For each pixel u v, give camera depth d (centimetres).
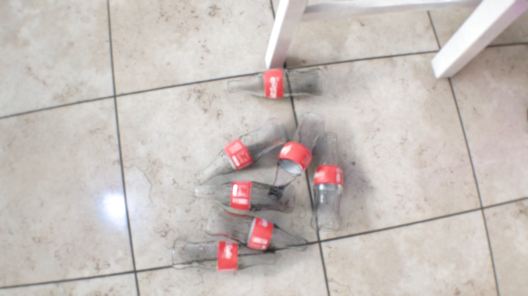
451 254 81.7
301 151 77.7
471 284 80.6
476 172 85.1
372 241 81.9
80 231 81.0
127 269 79.8
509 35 91.8
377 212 83.0
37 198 82.0
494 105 88.2
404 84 88.4
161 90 86.9
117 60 88.0
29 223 81.0
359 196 83.6
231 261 75.7
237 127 85.7
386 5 70.8
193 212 82.3
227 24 90.1
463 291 80.3
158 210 82.2
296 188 83.6
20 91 86.3
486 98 88.4
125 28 89.5
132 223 81.6
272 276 80.2
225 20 90.3
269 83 82.4
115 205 82.2
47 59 87.8
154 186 83.1
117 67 87.7
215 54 88.7
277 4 91.3
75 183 82.8
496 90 88.9
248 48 89.1
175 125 85.5
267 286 79.9
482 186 84.5
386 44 90.1
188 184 83.3
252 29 90.0
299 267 80.7
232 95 87.0
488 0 65.3
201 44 89.1
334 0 91.9
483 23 68.2
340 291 79.9
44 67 87.4
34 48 88.3
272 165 84.4
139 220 81.7
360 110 87.0
